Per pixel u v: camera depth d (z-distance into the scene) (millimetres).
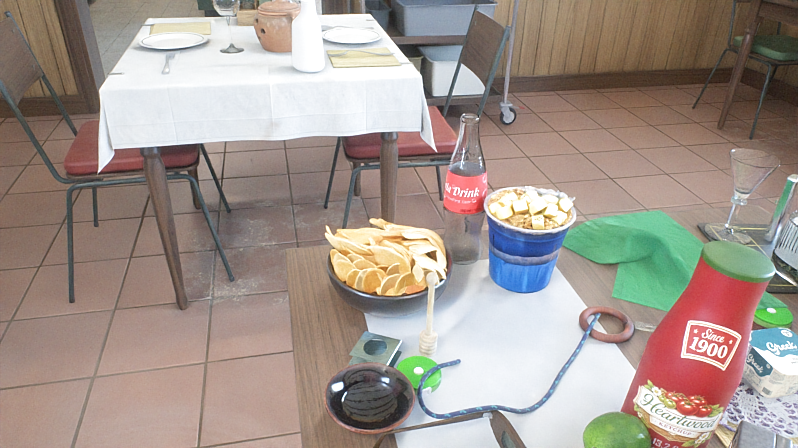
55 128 3162
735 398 619
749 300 465
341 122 1592
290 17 1708
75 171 1761
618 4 3711
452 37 3028
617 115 3544
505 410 571
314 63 1565
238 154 2927
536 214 717
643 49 3909
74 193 2538
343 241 694
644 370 537
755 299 467
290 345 1758
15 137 3042
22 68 1802
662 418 525
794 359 595
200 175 2715
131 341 1757
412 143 1936
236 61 1666
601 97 3826
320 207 2486
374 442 564
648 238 834
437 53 3470
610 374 648
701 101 3804
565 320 726
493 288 779
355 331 700
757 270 458
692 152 3085
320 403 604
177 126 1513
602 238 885
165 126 1506
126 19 5440
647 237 834
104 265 2086
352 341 685
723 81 4156
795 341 618
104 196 2524
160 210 1680
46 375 1631
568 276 808
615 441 515
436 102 3192
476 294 767
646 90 3983
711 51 4029
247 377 1643
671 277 801
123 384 1611
